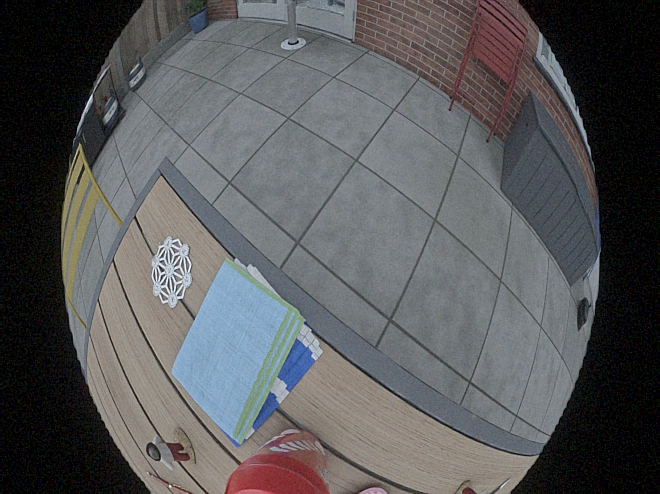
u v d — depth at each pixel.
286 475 0.103
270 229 1.152
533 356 0.902
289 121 1.425
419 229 1.176
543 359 0.881
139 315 0.272
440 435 0.233
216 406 0.231
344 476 0.217
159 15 1.558
